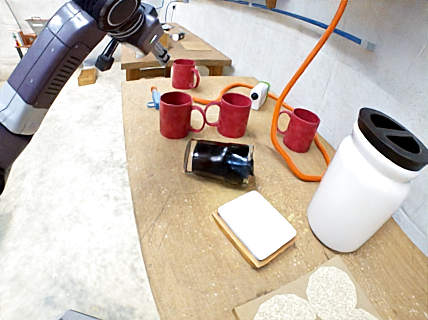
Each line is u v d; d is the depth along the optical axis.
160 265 0.340
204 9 1.524
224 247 0.382
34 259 1.003
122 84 0.816
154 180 0.477
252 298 0.314
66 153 1.733
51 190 1.416
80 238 1.202
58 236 1.166
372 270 0.353
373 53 0.477
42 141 1.800
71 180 1.528
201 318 0.281
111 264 1.128
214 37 1.446
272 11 0.842
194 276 0.334
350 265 0.365
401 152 0.244
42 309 0.831
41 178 1.476
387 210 0.288
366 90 0.537
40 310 0.826
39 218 1.218
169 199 0.445
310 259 0.376
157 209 0.423
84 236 1.220
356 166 0.306
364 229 0.324
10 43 2.539
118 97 2.557
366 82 0.530
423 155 0.253
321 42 0.419
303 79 0.784
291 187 0.513
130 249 1.227
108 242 1.230
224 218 0.371
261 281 0.339
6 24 2.407
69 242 1.160
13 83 0.205
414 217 0.428
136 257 1.196
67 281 0.971
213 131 0.641
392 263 0.364
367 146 0.285
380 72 0.474
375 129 0.277
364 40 0.457
